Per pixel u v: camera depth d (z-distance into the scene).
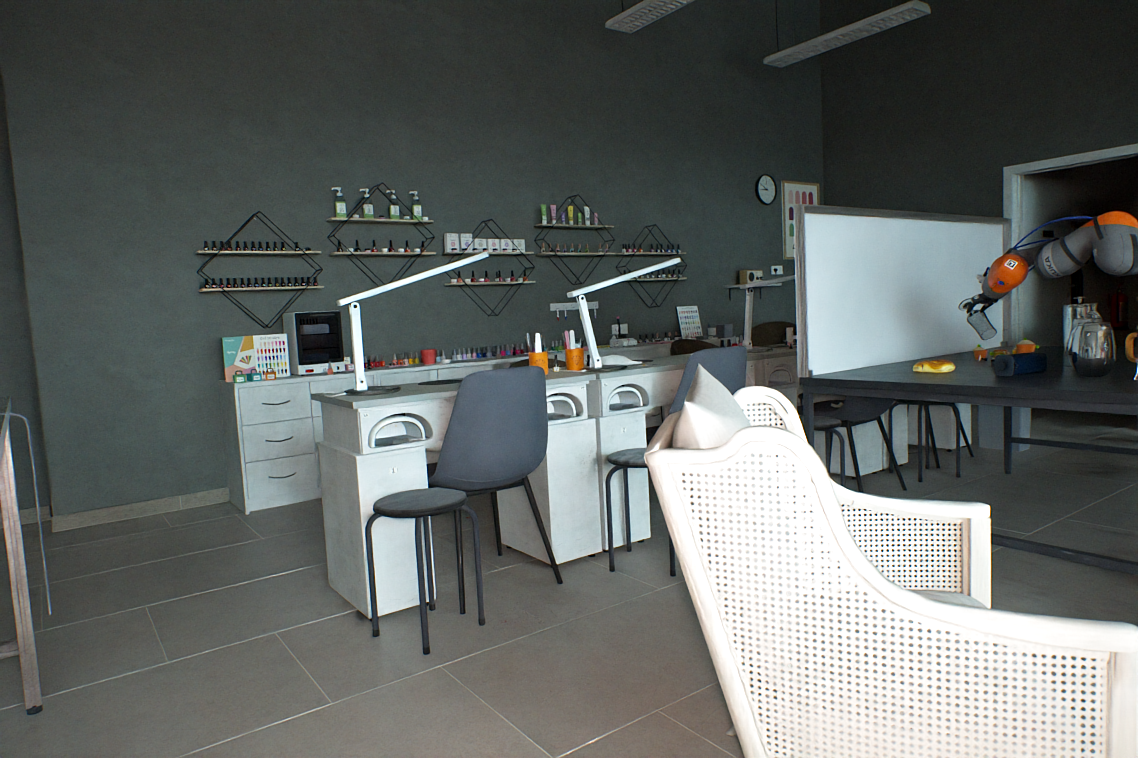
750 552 1.232
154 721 2.040
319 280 4.868
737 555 1.243
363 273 5.037
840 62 7.608
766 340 7.165
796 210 3.056
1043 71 6.126
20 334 4.244
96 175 4.132
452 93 5.363
